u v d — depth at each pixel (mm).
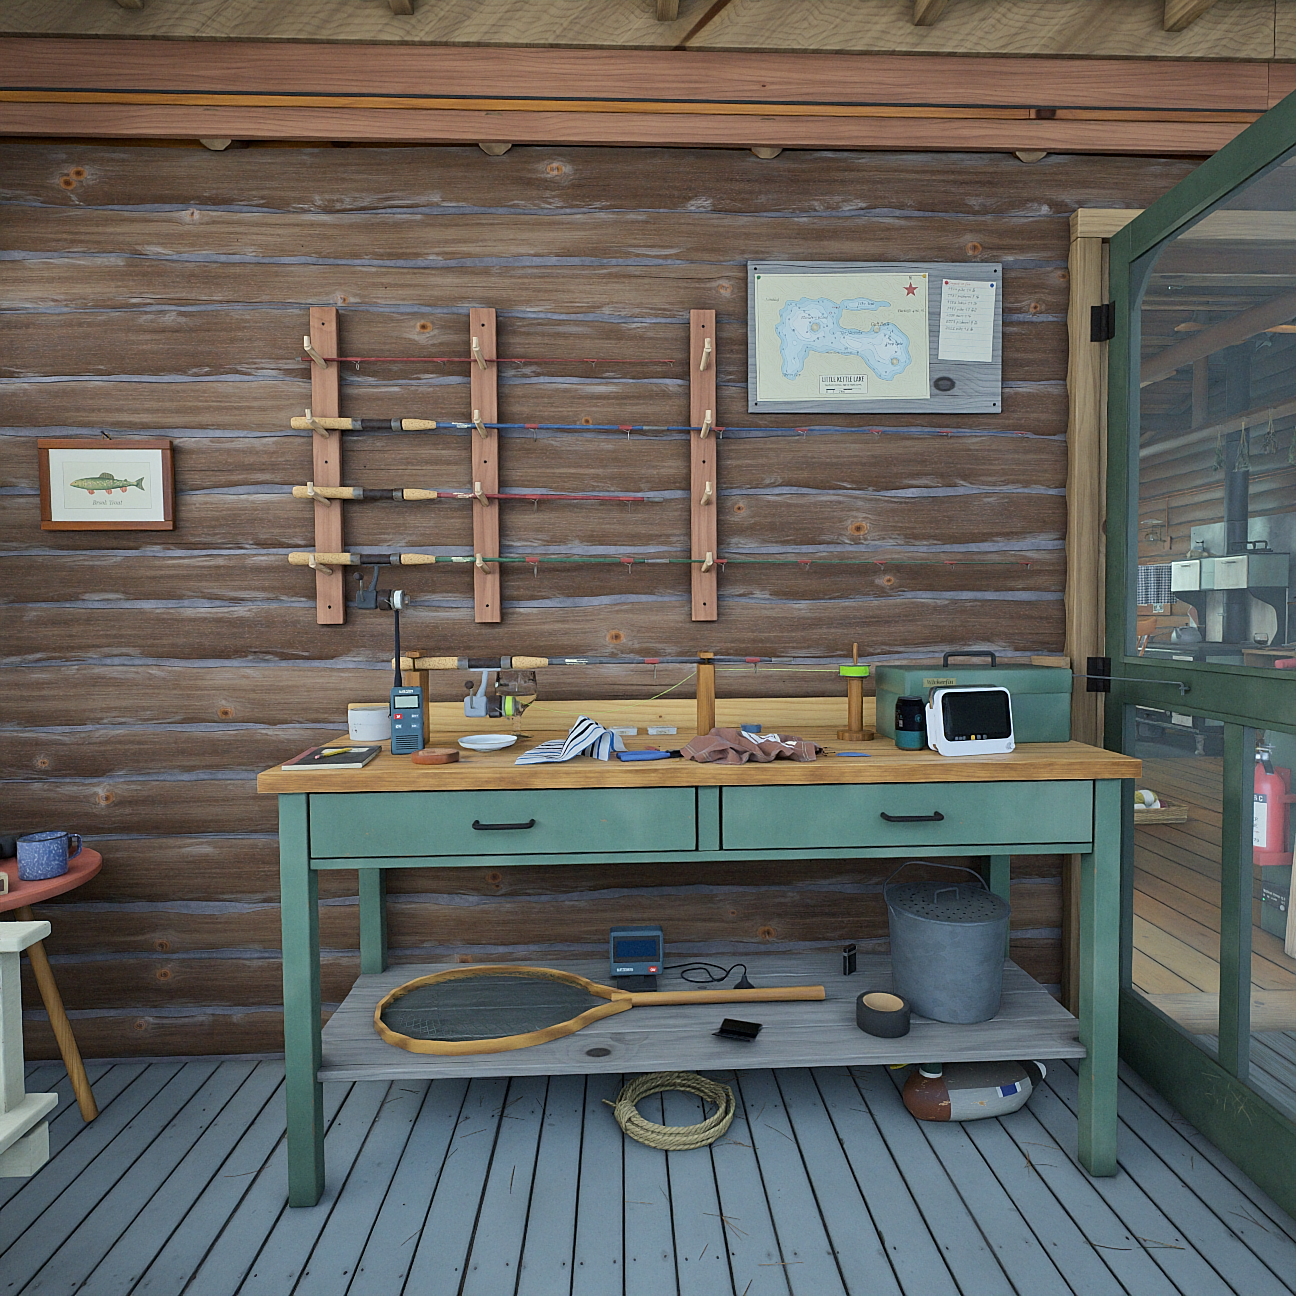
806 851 1510
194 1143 1676
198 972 1970
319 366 1904
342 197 1923
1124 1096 1807
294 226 1915
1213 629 6686
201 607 1947
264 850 1970
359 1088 1862
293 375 1941
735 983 1843
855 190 1970
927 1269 1337
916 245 1979
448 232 1931
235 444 1934
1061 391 2009
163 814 1953
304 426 1884
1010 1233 1412
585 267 1952
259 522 1938
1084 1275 1323
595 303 1953
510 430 1961
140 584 1931
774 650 2005
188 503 1931
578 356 1956
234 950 1976
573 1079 1890
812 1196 1506
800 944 2039
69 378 1917
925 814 1508
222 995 1974
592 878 2004
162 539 1930
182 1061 1975
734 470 1983
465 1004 1701
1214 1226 1425
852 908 2033
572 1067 1518
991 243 1985
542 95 1905
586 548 1980
